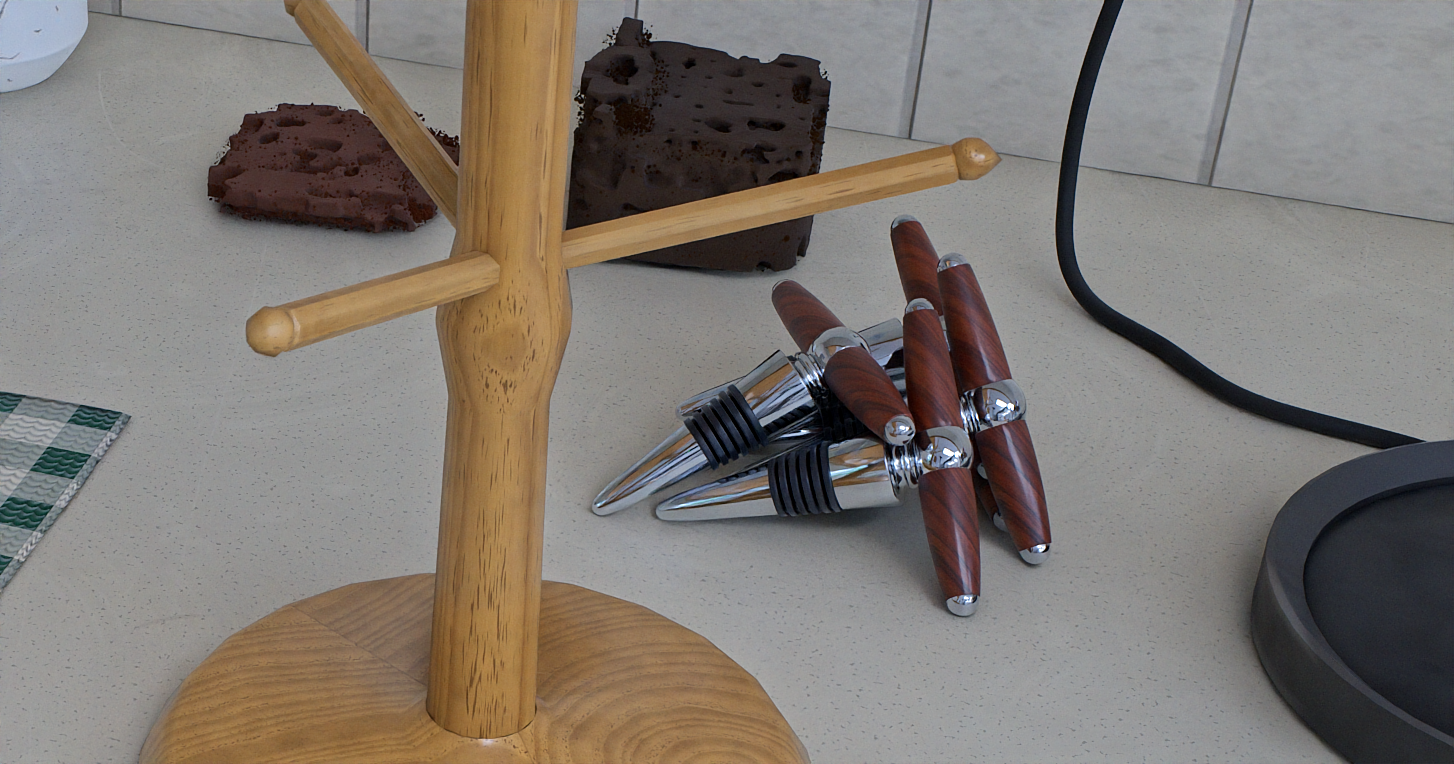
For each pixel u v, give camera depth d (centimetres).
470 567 61.5
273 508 78.5
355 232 93.6
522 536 61.1
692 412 79.3
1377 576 72.5
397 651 68.6
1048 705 70.3
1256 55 93.4
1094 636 73.0
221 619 73.7
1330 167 94.6
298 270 91.2
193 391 84.3
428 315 88.5
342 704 66.6
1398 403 83.6
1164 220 94.4
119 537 77.2
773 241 89.4
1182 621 73.6
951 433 73.9
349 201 92.6
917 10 97.2
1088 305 88.0
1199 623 73.5
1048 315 88.4
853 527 77.6
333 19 62.6
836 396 78.7
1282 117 94.3
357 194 92.9
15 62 101.8
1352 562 73.1
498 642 62.5
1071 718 69.8
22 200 95.8
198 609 74.1
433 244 92.8
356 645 68.9
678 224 57.0
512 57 54.1
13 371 85.4
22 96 103.5
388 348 86.6
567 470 80.3
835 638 72.9
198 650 72.5
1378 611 71.1
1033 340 87.0
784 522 77.8
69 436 81.4
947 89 98.4
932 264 79.6
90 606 74.2
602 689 67.1
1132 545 76.8
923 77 98.5
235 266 91.5
